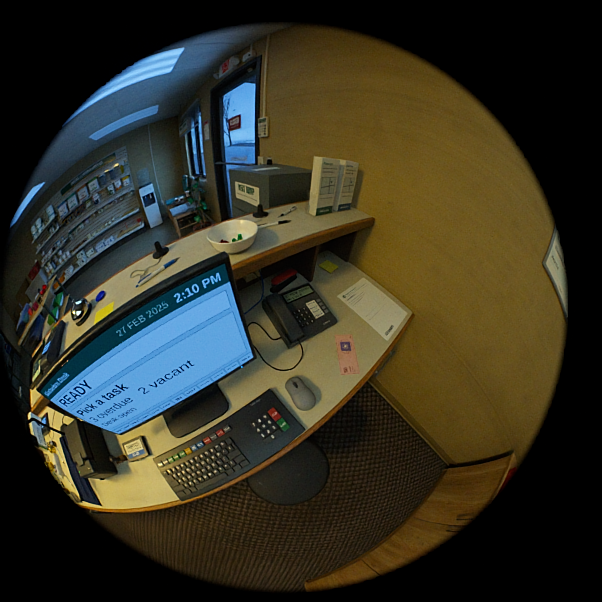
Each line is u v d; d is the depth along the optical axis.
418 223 0.505
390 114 0.289
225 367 0.390
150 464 0.287
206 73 0.470
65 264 1.749
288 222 0.544
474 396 0.459
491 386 0.359
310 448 0.529
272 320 0.617
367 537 0.339
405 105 0.210
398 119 0.284
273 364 0.548
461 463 0.473
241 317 0.330
